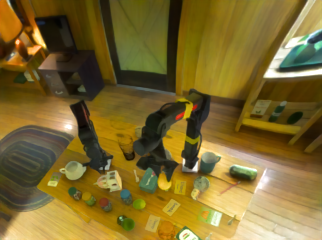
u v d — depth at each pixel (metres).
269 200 1.548
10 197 2.523
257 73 1.597
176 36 1.684
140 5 1.667
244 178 0.971
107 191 1.211
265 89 1.654
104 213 1.173
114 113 2.410
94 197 1.227
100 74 2.481
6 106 3.390
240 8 1.390
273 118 1.578
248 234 1.533
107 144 1.324
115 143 1.306
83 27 2.085
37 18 2.084
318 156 1.524
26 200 2.408
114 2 1.750
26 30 2.484
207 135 1.912
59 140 2.554
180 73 1.928
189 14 1.527
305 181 1.498
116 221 1.135
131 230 1.092
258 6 1.353
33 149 2.672
